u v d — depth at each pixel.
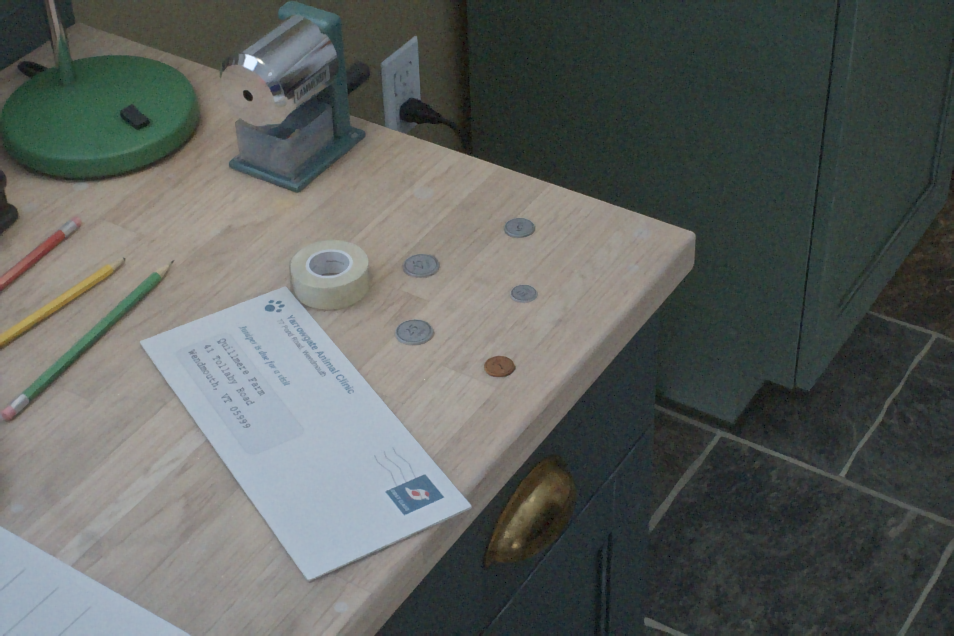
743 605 1.938
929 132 2.160
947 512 2.037
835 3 1.735
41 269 1.198
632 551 1.395
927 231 2.452
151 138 1.282
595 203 1.238
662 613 1.932
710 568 1.981
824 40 1.766
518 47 1.997
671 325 2.109
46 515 1.017
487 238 1.210
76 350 1.122
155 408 1.085
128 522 1.011
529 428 1.070
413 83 1.998
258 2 1.705
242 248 1.210
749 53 1.825
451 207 1.240
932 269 2.385
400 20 1.938
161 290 1.176
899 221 2.178
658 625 1.921
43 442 1.065
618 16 1.893
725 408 2.136
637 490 1.357
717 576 1.972
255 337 1.132
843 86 1.787
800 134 1.847
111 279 1.187
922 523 2.023
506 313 1.147
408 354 1.118
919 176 2.190
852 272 2.067
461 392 1.089
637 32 1.891
